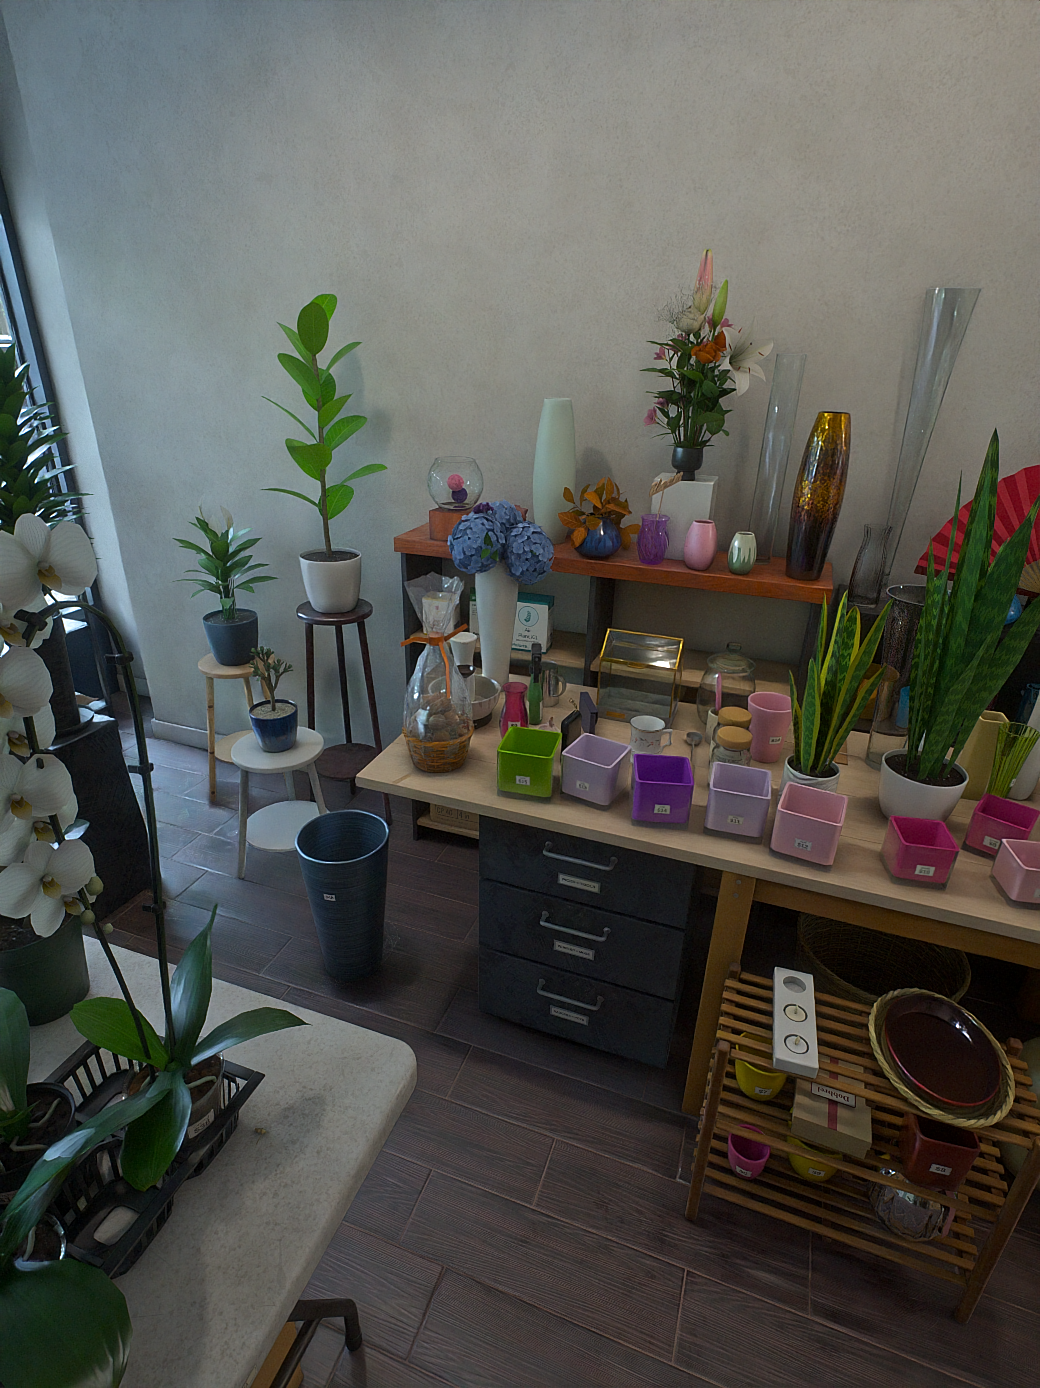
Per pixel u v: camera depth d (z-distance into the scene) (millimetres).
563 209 2040
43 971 1075
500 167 2051
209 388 2625
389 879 2579
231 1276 827
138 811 2429
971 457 1952
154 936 2311
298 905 2450
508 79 1965
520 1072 1914
